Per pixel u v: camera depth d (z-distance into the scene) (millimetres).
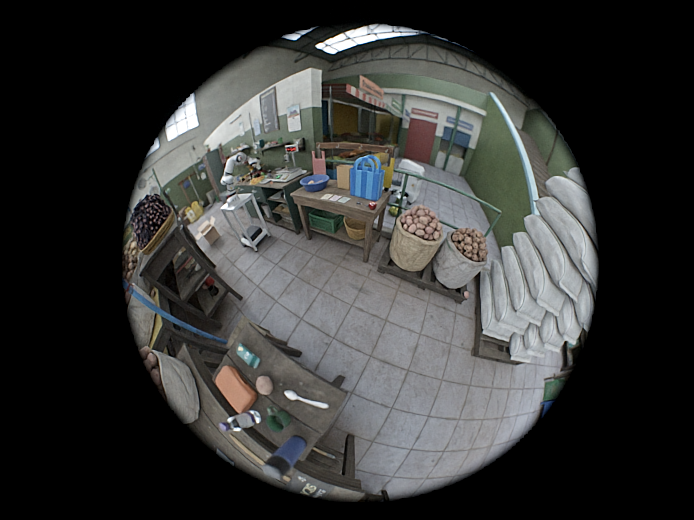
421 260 1420
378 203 1350
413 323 1391
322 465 325
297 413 352
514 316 824
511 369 864
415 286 1676
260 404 340
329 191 1503
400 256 1511
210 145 1972
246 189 1840
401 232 1341
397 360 1156
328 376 1045
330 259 1889
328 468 310
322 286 1635
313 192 1492
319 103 1092
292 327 1310
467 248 1111
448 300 1555
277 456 121
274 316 1360
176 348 498
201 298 1052
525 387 606
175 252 550
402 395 936
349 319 1410
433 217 1224
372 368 1111
